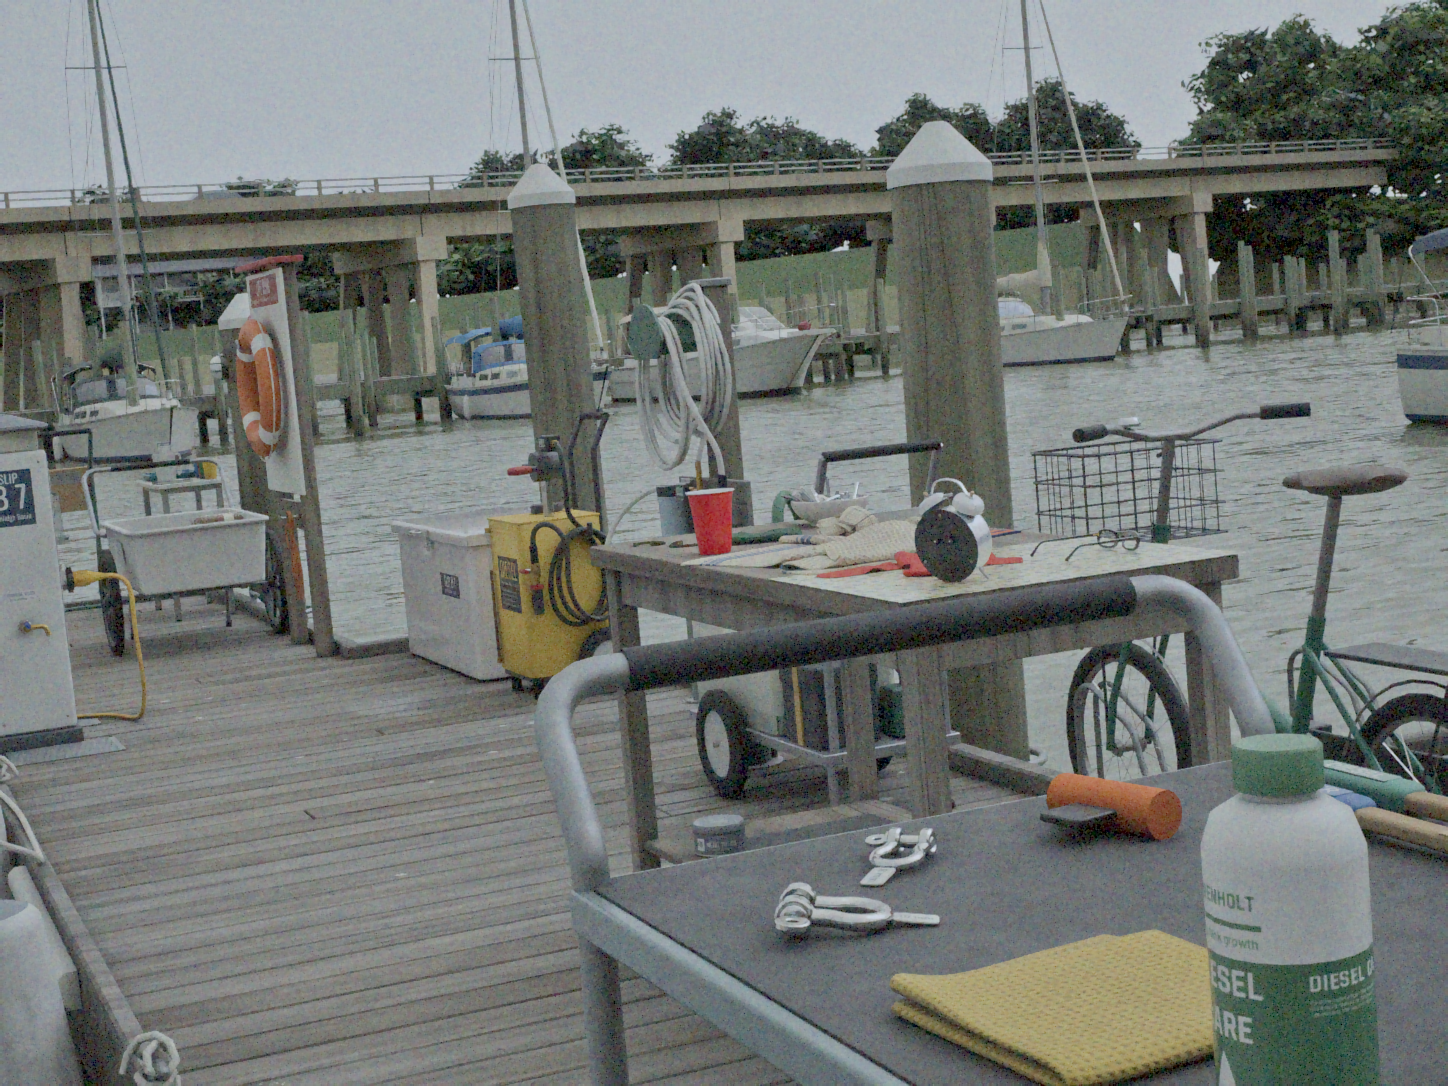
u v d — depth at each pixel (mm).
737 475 7084
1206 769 1548
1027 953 1150
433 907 5078
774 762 6373
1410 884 1216
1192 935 1156
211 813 6373
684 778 6287
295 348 9381
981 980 1071
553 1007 4238
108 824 6343
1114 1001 1024
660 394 7189
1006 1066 978
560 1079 3827
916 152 6184
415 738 7320
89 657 10191
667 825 5713
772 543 4259
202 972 4697
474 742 7148
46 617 7757
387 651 9422
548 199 9266
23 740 7736
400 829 5939
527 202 9270
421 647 9146
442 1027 4173
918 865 1336
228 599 10870
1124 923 1189
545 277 9299
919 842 1357
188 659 9816
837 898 1238
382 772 6774
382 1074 3931
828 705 5444
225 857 5783
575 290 9360
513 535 7823
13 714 7732
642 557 4228
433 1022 4209
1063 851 1354
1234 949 815
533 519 7864
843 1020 1066
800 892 1237
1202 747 3513
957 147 6174
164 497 11282
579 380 9371
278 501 9939
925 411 6227
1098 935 1171
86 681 9386
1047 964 1088
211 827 6180
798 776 6185
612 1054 1377
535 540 7733
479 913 4987
